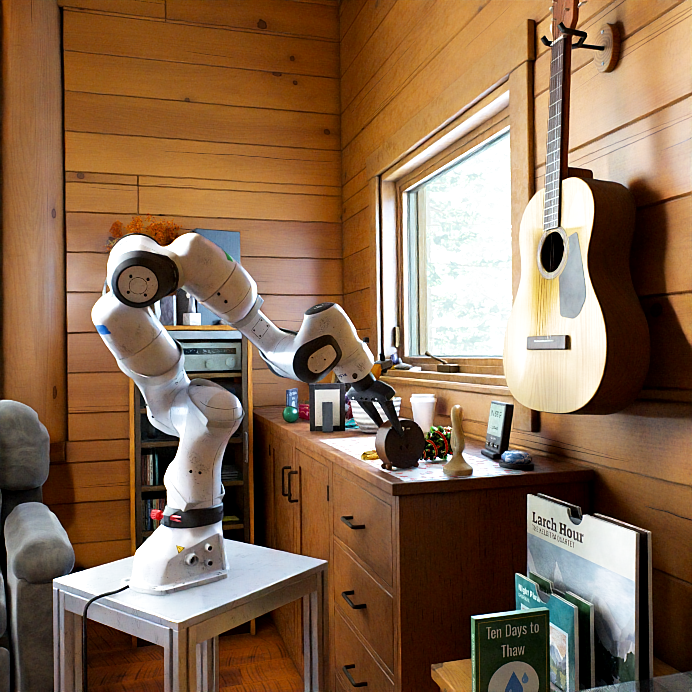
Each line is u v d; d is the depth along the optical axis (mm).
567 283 1418
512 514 1536
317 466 2136
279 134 3467
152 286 1226
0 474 2642
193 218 3343
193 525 1388
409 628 1465
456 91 2207
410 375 2680
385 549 1544
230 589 1329
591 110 1589
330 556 1998
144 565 1348
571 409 1385
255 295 1377
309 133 3511
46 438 2750
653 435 1409
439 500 1486
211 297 1320
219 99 3382
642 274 1435
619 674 1110
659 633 1399
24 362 3067
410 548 1467
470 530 1507
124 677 2555
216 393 1368
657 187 1390
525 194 1829
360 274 3268
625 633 1098
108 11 3241
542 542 1327
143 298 1230
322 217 3527
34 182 3078
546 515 1315
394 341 2975
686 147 1315
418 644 1470
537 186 1808
